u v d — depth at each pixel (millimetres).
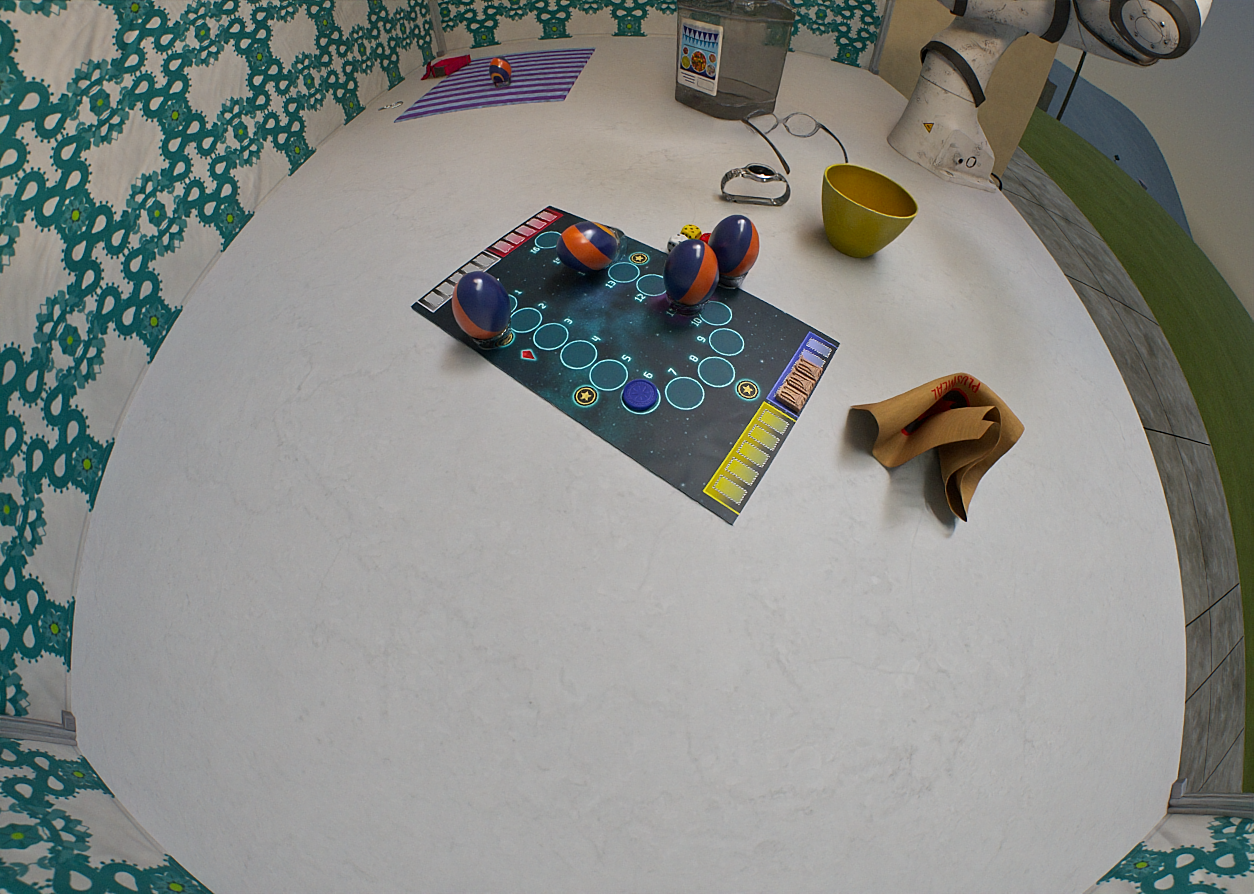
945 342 337
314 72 487
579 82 648
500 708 207
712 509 262
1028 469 275
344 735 190
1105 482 267
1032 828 137
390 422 293
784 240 396
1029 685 196
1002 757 174
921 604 231
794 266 376
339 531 252
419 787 181
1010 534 250
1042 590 228
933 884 136
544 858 165
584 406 297
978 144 463
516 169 467
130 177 215
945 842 152
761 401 300
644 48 802
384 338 333
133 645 185
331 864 143
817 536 255
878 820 169
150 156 234
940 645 218
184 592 219
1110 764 140
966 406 259
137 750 136
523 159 481
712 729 203
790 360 318
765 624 230
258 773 165
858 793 179
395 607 231
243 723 181
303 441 285
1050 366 332
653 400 295
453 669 216
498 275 364
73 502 205
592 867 164
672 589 241
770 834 172
